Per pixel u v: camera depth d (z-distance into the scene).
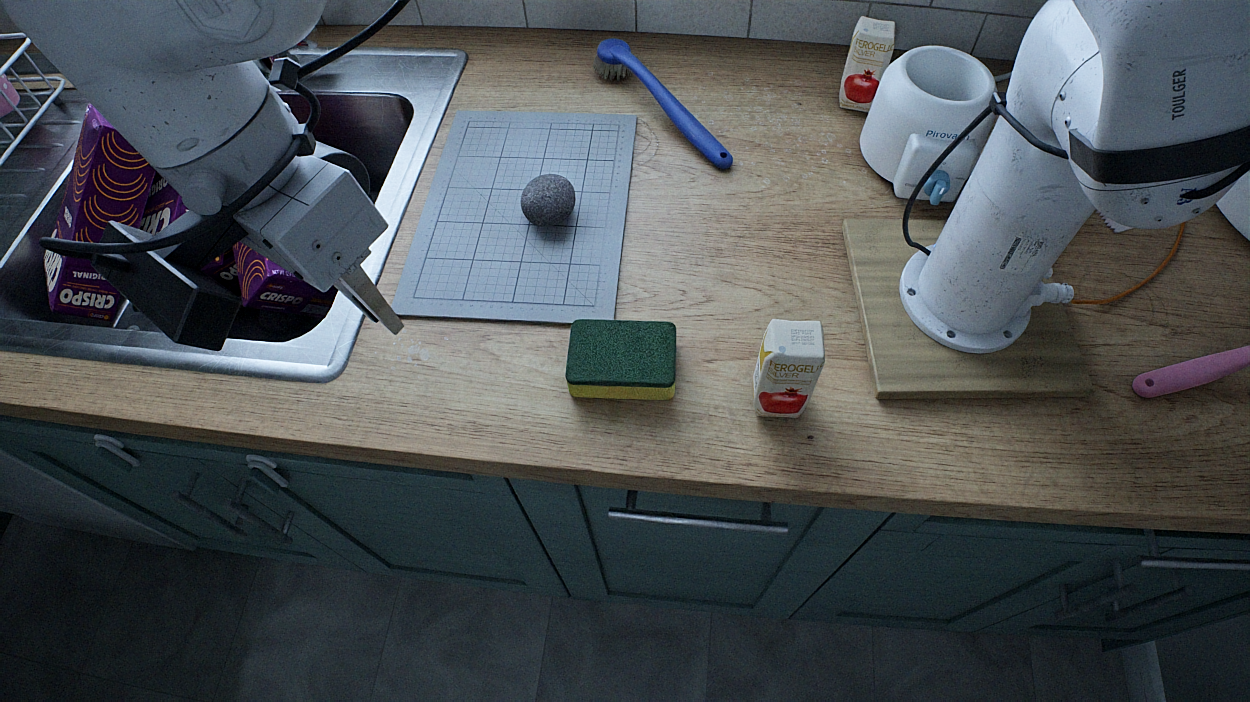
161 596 1.379
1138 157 0.329
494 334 0.641
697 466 0.569
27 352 0.638
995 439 0.576
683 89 0.827
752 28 0.870
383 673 1.304
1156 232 0.700
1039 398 0.596
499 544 0.943
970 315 0.586
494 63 0.862
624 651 1.324
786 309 0.651
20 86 0.884
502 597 1.383
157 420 0.597
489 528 0.875
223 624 1.351
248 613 1.364
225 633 1.341
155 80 0.284
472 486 0.733
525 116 0.798
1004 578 0.879
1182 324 0.636
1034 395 0.591
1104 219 0.710
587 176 0.743
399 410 0.600
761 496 0.578
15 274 0.720
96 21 0.252
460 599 1.381
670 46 0.875
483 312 0.649
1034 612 1.011
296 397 0.608
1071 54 0.384
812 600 1.052
